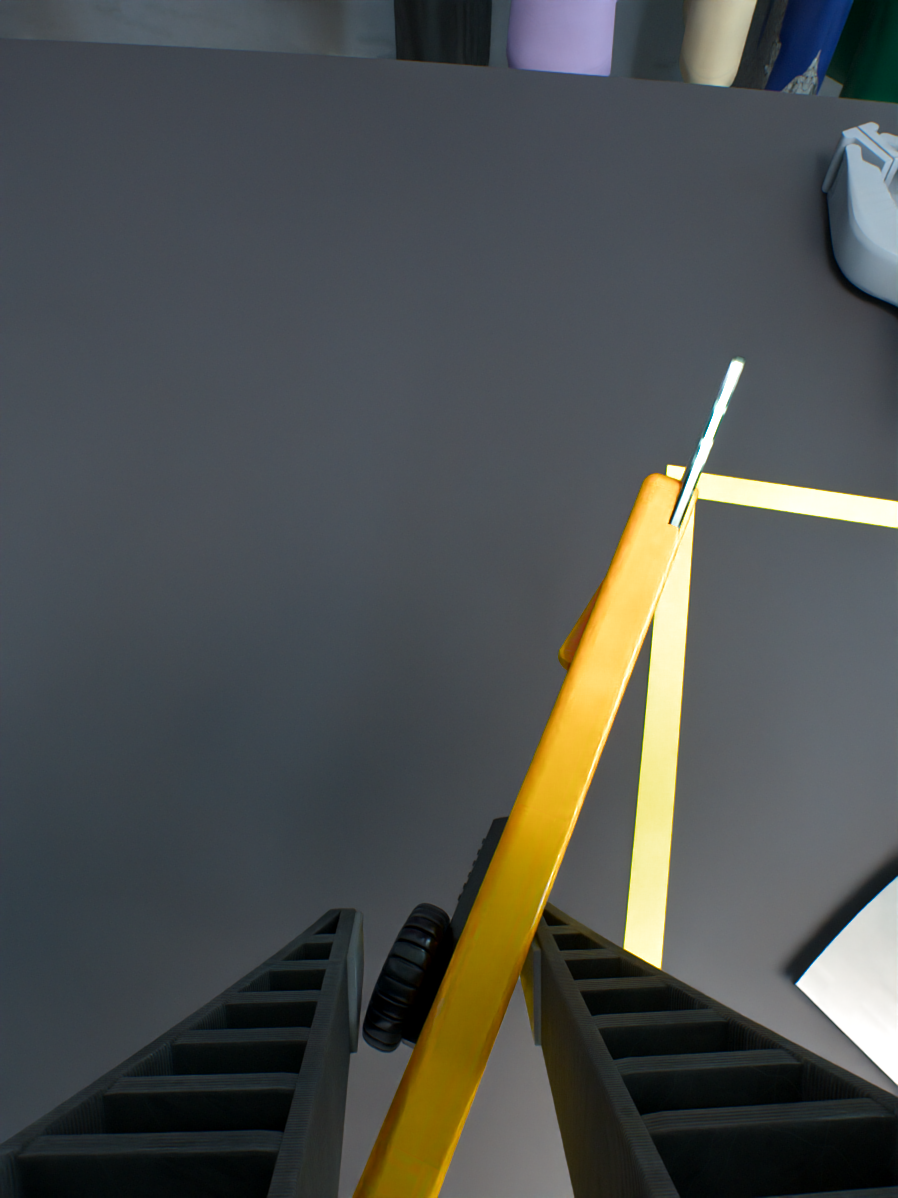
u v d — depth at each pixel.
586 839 0.271
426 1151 0.094
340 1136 0.091
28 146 0.429
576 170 0.401
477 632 0.303
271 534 0.324
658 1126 0.066
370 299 0.372
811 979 0.242
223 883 0.271
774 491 0.321
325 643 0.304
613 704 0.122
